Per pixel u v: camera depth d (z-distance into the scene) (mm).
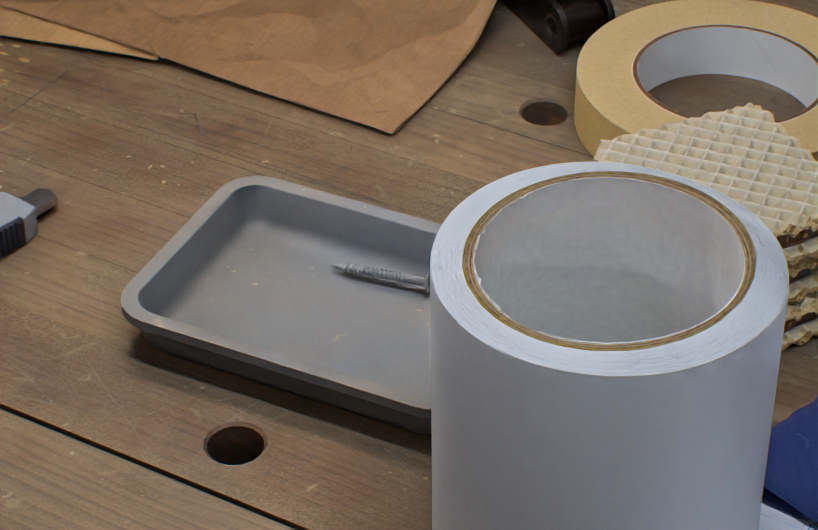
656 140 721
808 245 691
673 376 516
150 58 864
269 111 836
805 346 711
